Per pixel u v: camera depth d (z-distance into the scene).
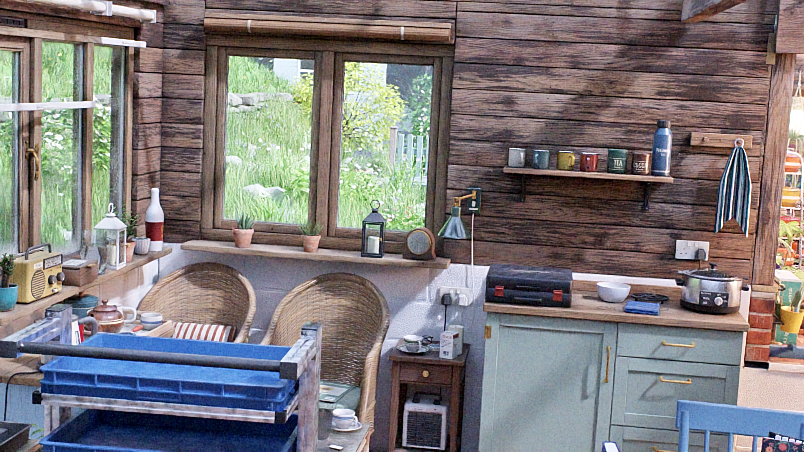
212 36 5.354
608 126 5.124
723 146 5.044
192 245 5.302
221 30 5.266
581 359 4.787
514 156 5.076
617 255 5.193
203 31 5.327
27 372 3.695
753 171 5.061
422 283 5.335
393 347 5.395
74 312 4.354
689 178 5.153
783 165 5.039
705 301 4.780
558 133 5.159
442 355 5.014
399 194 8.183
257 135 12.035
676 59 5.045
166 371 2.958
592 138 5.141
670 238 5.150
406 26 5.141
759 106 5.021
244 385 2.642
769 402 5.193
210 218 5.470
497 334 4.816
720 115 5.049
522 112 5.169
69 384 2.684
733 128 5.049
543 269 5.036
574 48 5.101
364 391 4.791
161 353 2.578
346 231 5.400
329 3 5.228
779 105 5.008
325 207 5.384
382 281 5.361
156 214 5.041
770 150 5.038
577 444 4.837
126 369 2.958
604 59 5.089
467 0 5.138
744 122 5.038
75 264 4.229
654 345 4.729
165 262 5.500
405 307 5.363
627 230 5.172
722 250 5.124
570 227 5.206
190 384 2.665
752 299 5.133
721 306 4.771
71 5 4.188
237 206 7.686
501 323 4.807
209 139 5.421
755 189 5.069
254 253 5.265
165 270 5.505
